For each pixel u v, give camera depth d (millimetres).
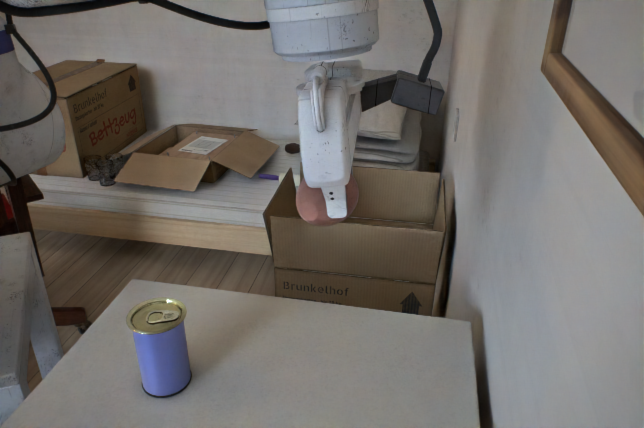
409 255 1263
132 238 2357
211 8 2742
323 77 410
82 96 2378
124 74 2714
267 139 2907
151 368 571
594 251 316
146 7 2805
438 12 2545
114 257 2609
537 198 475
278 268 1360
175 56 2895
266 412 572
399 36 2627
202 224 2251
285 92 2867
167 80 2967
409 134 2166
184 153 2480
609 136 263
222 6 2727
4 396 628
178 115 3050
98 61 2841
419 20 2577
